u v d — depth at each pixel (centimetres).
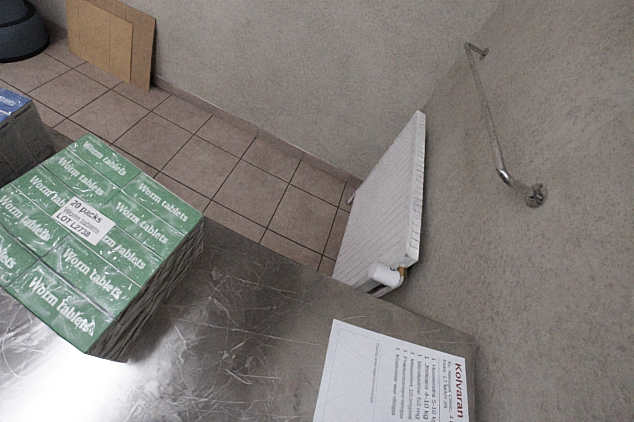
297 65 134.0
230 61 143.4
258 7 121.2
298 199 152.9
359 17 111.9
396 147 114.2
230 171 149.3
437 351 36.1
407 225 70.8
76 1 143.1
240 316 31.6
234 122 168.7
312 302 35.6
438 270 60.0
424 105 126.9
